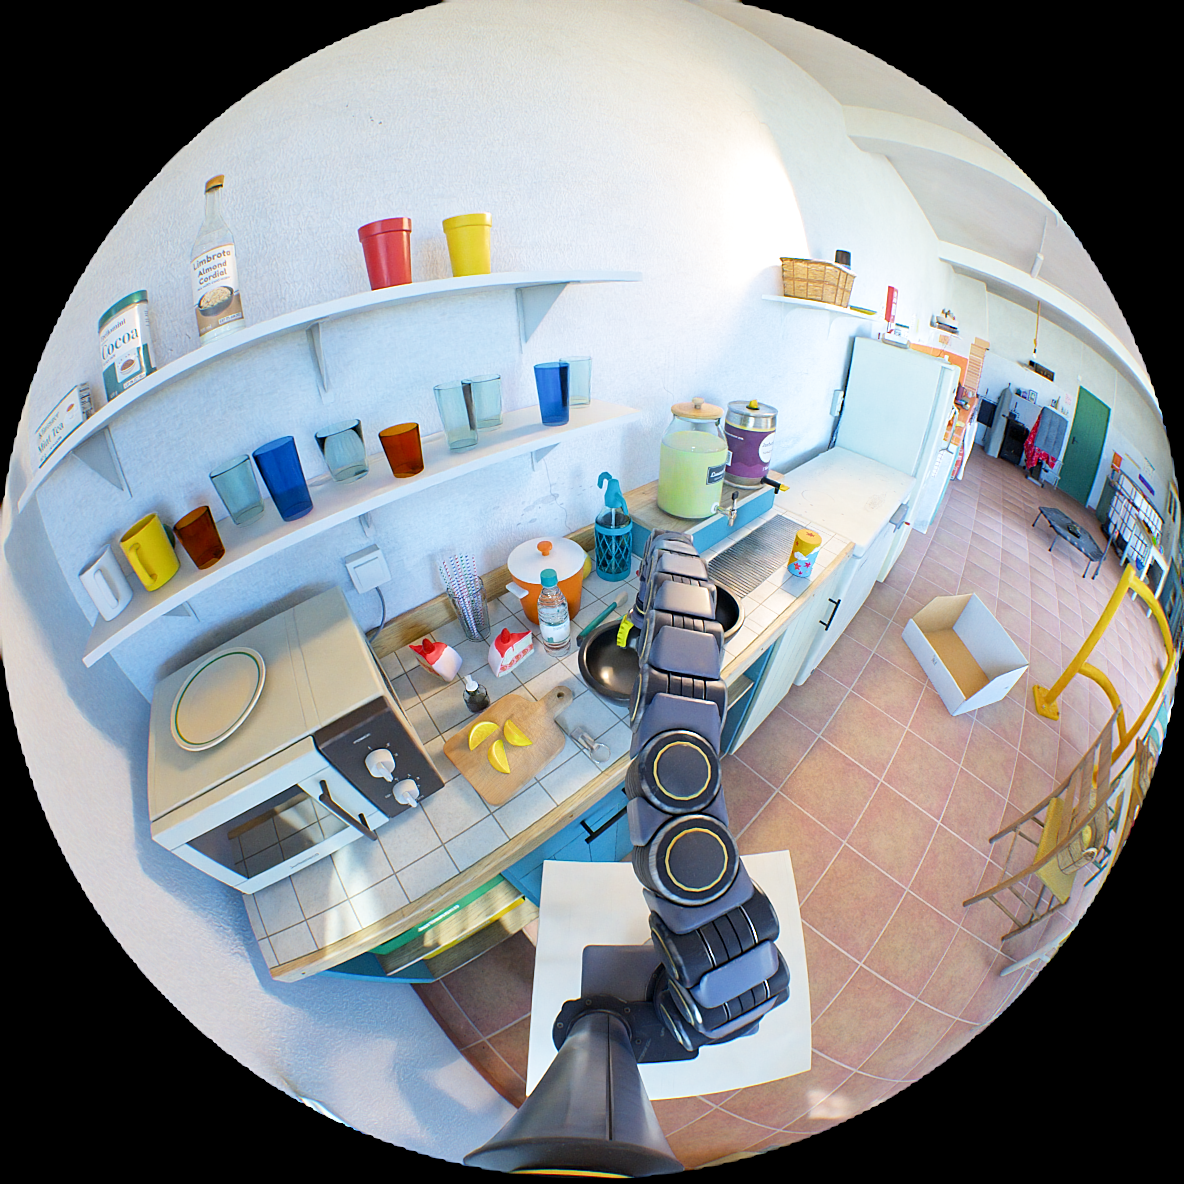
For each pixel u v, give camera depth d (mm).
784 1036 287
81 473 296
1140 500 1815
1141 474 2060
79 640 329
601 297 839
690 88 569
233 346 318
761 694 1272
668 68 496
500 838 589
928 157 759
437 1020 756
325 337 537
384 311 580
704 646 303
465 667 882
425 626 950
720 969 169
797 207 1061
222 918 369
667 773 233
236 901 450
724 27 359
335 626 606
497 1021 813
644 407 1107
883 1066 382
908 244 1939
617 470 1161
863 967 814
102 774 270
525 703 784
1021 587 2267
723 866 200
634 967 296
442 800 640
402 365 654
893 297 1953
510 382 816
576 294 797
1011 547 2717
